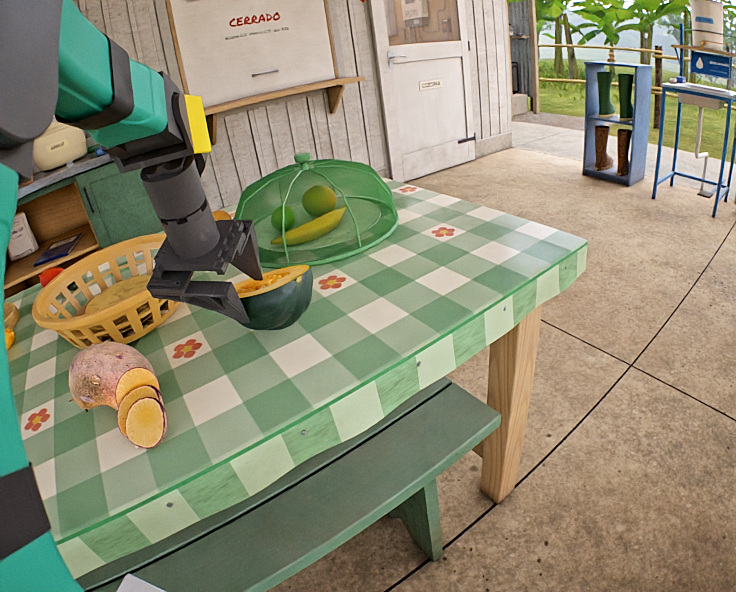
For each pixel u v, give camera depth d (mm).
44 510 113
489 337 571
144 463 377
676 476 959
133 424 397
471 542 941
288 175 762
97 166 1635
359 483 675
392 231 781
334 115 2928
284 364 496
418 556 929
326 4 2550
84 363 417
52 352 573
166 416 408
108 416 440
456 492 1079
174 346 554
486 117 3836
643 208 2541
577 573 808
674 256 1968
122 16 1866
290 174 765
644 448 1071
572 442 1152
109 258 711
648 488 956
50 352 573
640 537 841
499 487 982
